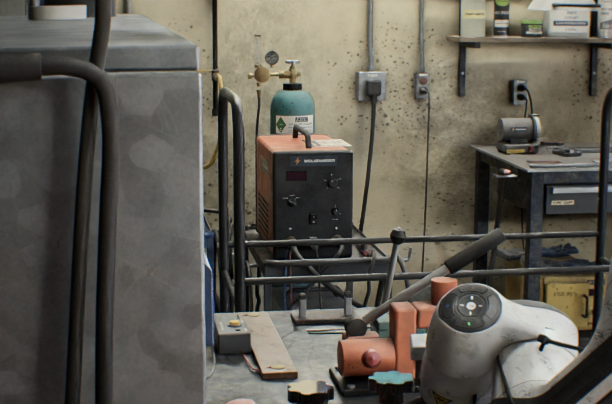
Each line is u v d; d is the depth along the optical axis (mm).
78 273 538
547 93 5295
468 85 5232
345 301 2415
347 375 1986
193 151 558
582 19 5064
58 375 566
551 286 4694
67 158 549
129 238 560
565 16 5049
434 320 1399
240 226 3163
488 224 5354
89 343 565
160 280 566
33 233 553
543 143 5195
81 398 569
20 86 540
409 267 5329
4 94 540
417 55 5174
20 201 549
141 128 552
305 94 4837
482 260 5235
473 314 1373
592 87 5298
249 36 5047
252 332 2287
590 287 4749
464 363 1397
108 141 524
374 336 2034
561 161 4700
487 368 1420
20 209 550
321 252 4237
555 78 5290
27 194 549
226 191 3630
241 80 5073
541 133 5322
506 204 5352
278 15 5051
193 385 577
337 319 2394
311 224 4212
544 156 4842
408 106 5206
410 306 1989
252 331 2293
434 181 5281
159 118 553
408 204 5280
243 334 2182
